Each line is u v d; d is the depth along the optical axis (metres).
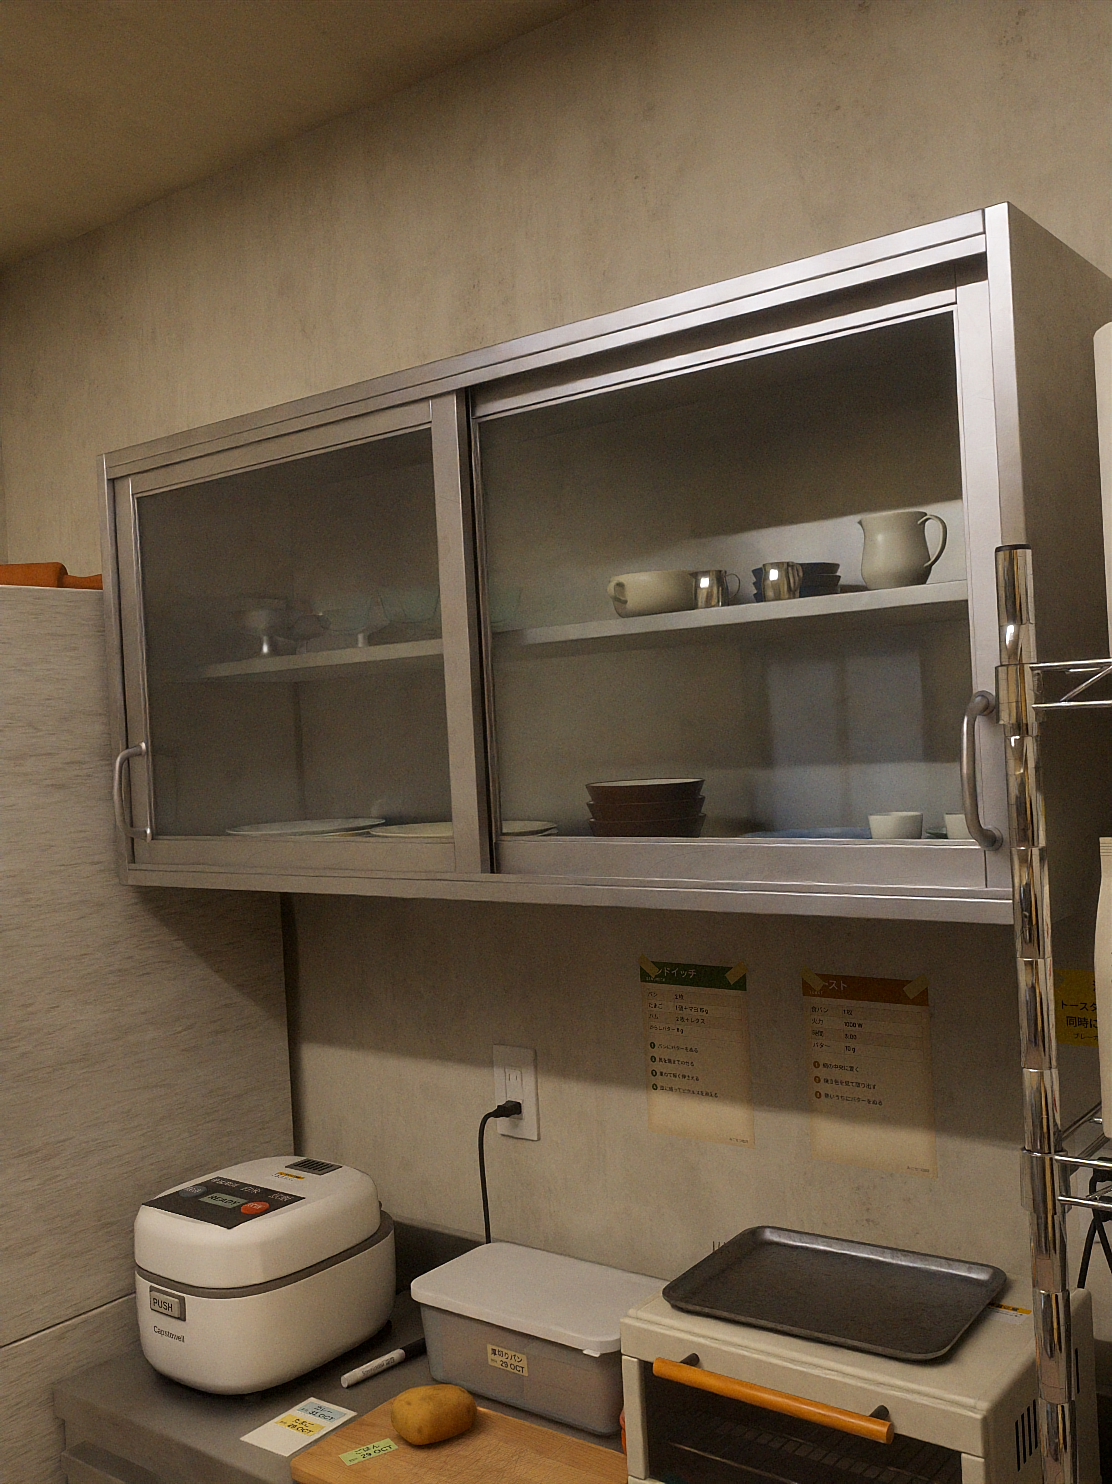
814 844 1.229
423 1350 1.739
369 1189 1.774
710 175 1.593
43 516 2.448
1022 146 1.374
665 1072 1.676
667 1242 1.685
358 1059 2.006
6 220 2.267
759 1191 1.603
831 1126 1.542
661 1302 1.313
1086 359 1.206
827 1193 1.549
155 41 1.720
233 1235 1.623
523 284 1.767
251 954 2.003
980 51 1.396
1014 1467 1.122
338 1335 1.703
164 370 2.223
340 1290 1.706
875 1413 1.116
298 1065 2.086
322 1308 1.682
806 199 1.520
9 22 1.657
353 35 1.731
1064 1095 1.383
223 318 2.129
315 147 1.991
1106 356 0.945
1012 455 1.071
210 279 2.144
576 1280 1.658
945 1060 1.458
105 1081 1.806
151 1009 1.866
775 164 1.542
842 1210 1.539
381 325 1.923
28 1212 1.713
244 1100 1.983
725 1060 1.624
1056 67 1.351
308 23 1.696
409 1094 1.945
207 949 1.942
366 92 1.885
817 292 1.169
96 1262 1.785
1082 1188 1.369
